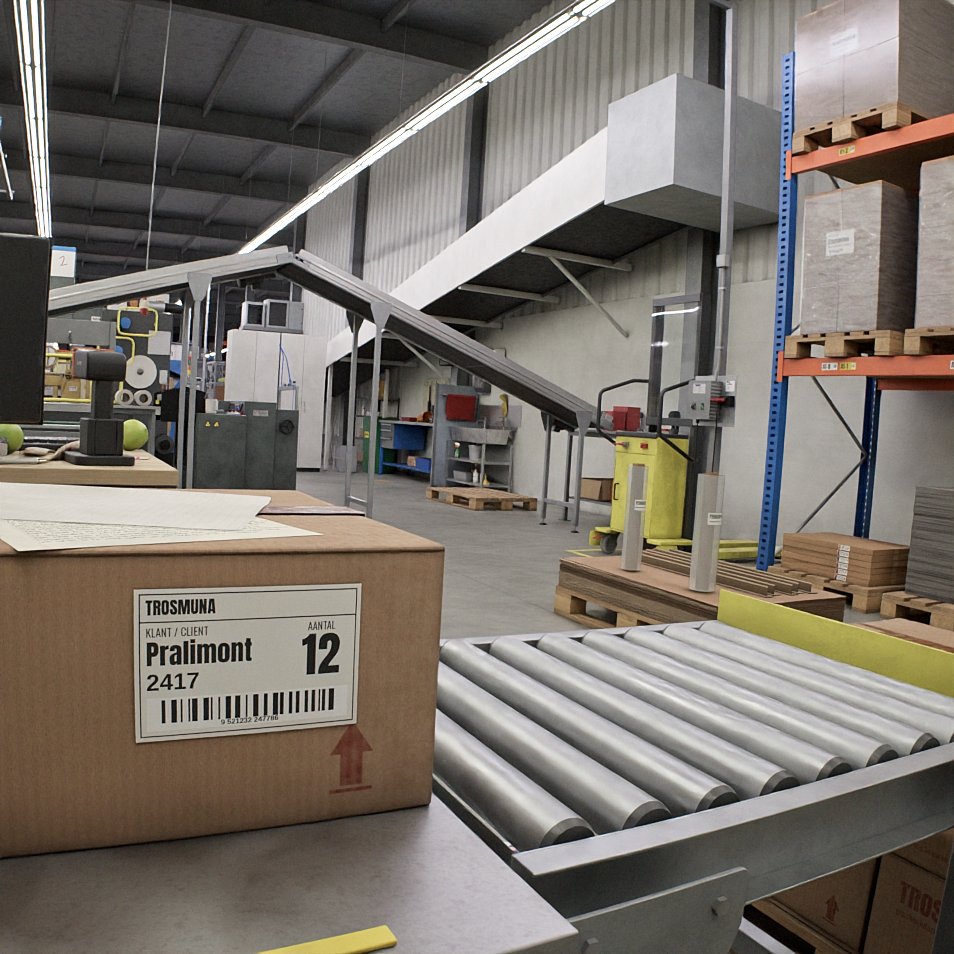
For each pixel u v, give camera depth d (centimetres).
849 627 110.9
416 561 56.4
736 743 80.0
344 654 54.5
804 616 118.3
